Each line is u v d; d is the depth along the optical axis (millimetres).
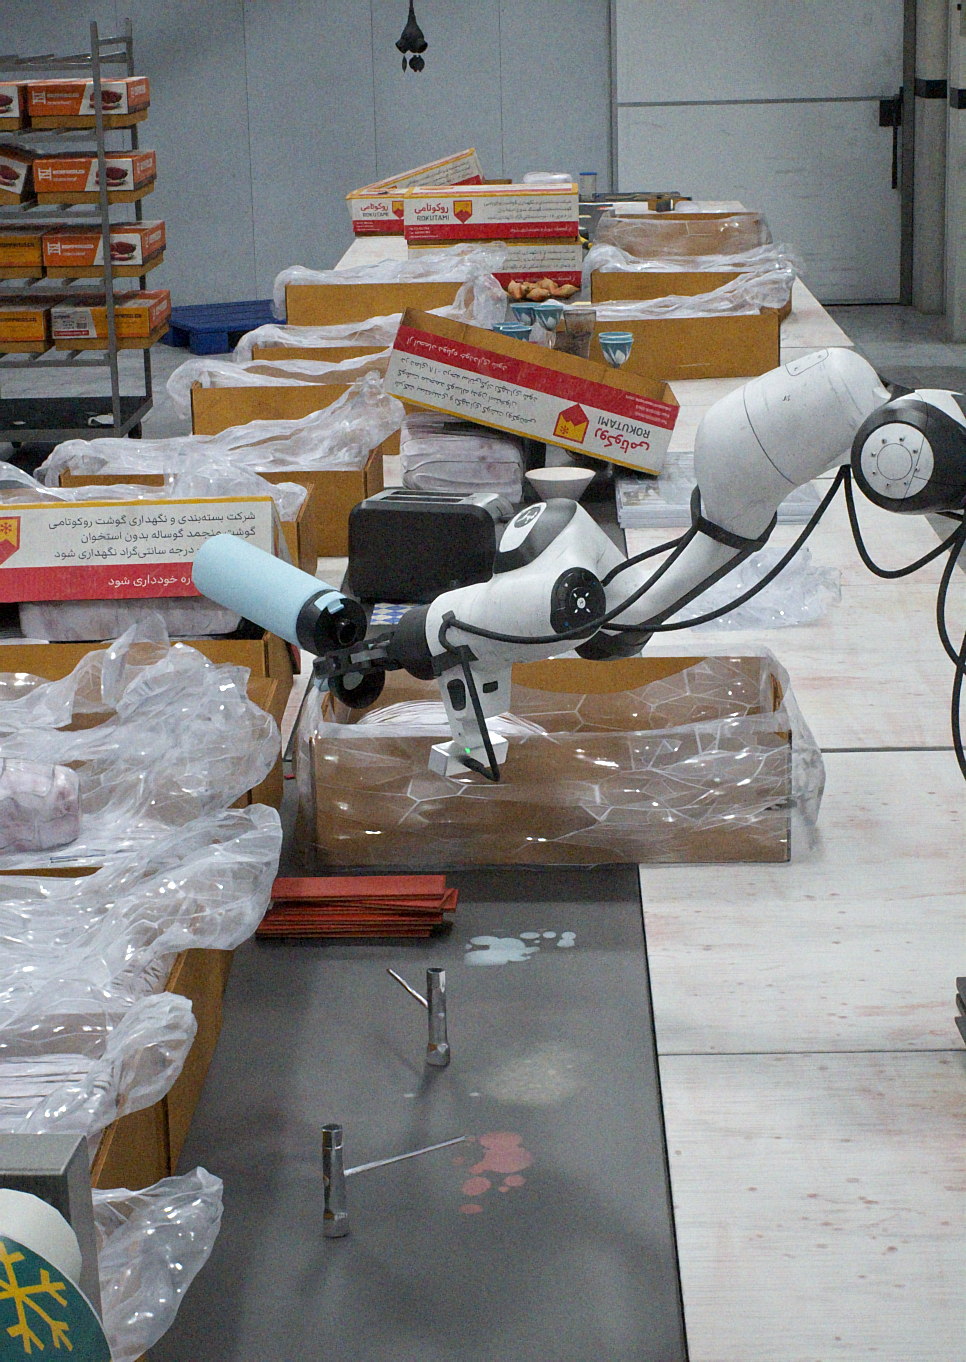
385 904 3061
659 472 5534
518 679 3630
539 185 9489
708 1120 2554
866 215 15618
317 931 3062
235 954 3024
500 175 15757
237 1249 2319
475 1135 2535
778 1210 2365
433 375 5489
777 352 7224
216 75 15648
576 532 2639
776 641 4371
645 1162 2468
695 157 15556
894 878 3219
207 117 15709
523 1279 2252
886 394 2511
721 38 15385
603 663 3618
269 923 3067
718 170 15571
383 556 4664
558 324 7233
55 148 15773
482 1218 2365
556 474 5420
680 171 15577
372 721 3543
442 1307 2208
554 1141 2517
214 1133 2554
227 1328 2183
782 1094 2609
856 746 3770
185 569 3838
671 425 5511
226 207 15838
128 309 10764
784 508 5277
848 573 4848
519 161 15734
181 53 15621
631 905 3150
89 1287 1171
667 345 7178
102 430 10743
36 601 3835
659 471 5533
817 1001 2842
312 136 15724
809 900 3151
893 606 4589
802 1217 2351
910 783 3592
